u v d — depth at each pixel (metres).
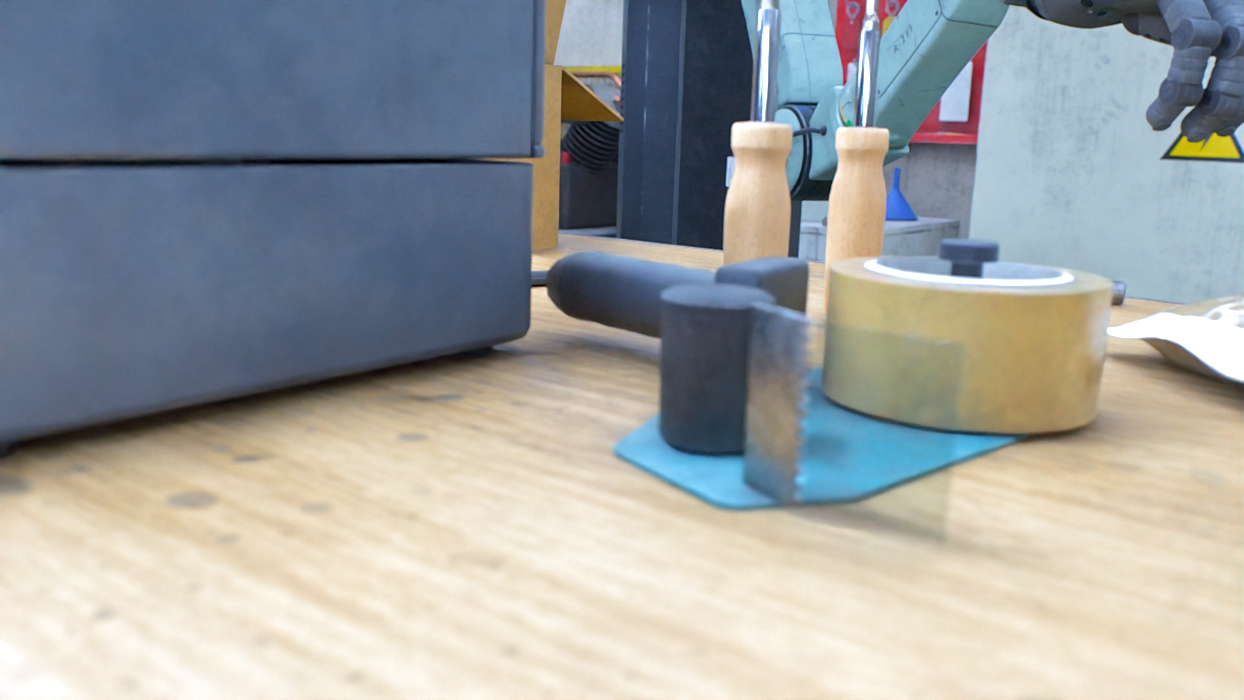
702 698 0.196
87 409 0.325
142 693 0.192
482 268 0.452
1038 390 0.364
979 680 0.206
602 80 3.395
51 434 0.343
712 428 0.331
